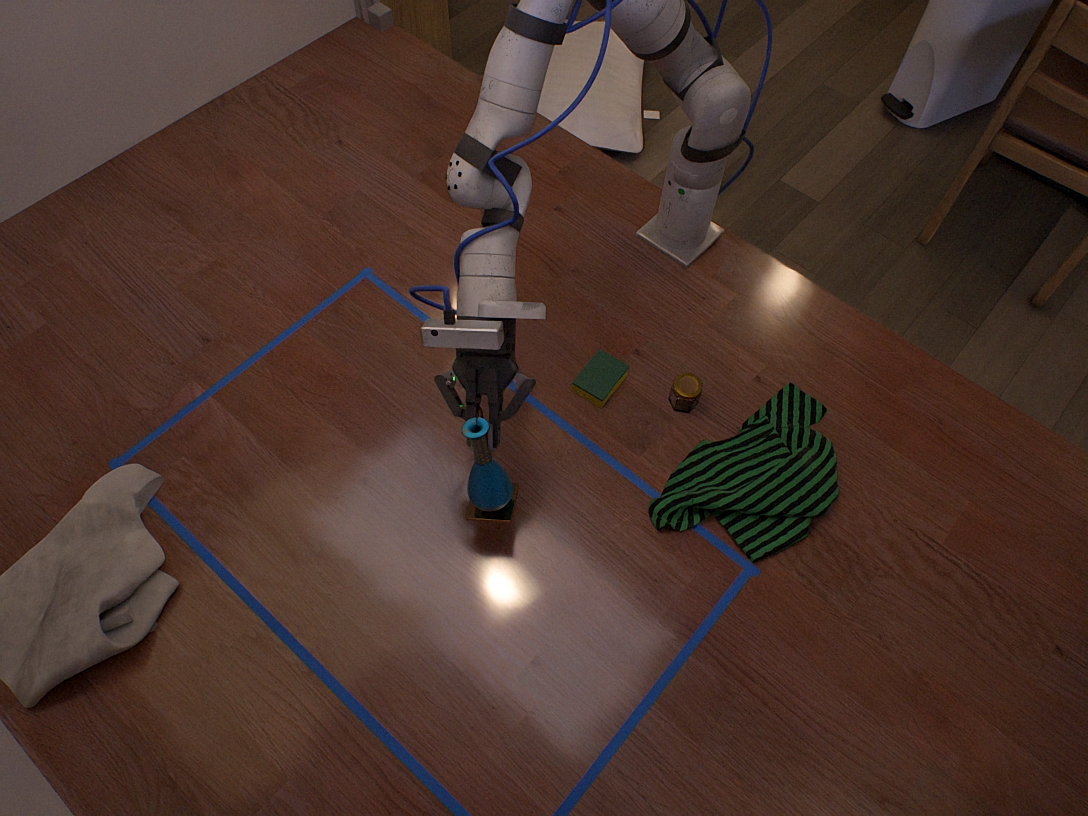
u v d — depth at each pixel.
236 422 1.239
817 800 0.995
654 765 1.009
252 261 1.402
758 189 2.627
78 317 1.330
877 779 1.009
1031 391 2.257
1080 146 2.126
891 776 1.011
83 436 1.219
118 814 0.963
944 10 2.491
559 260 1.425
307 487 1.187
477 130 0.958
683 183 1.308
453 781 0.993
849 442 1.255
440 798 0.983
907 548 1.168
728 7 3.126
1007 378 2.277
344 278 1.389
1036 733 1.043
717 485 1.194
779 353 1.337
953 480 1.227
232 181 1.498
